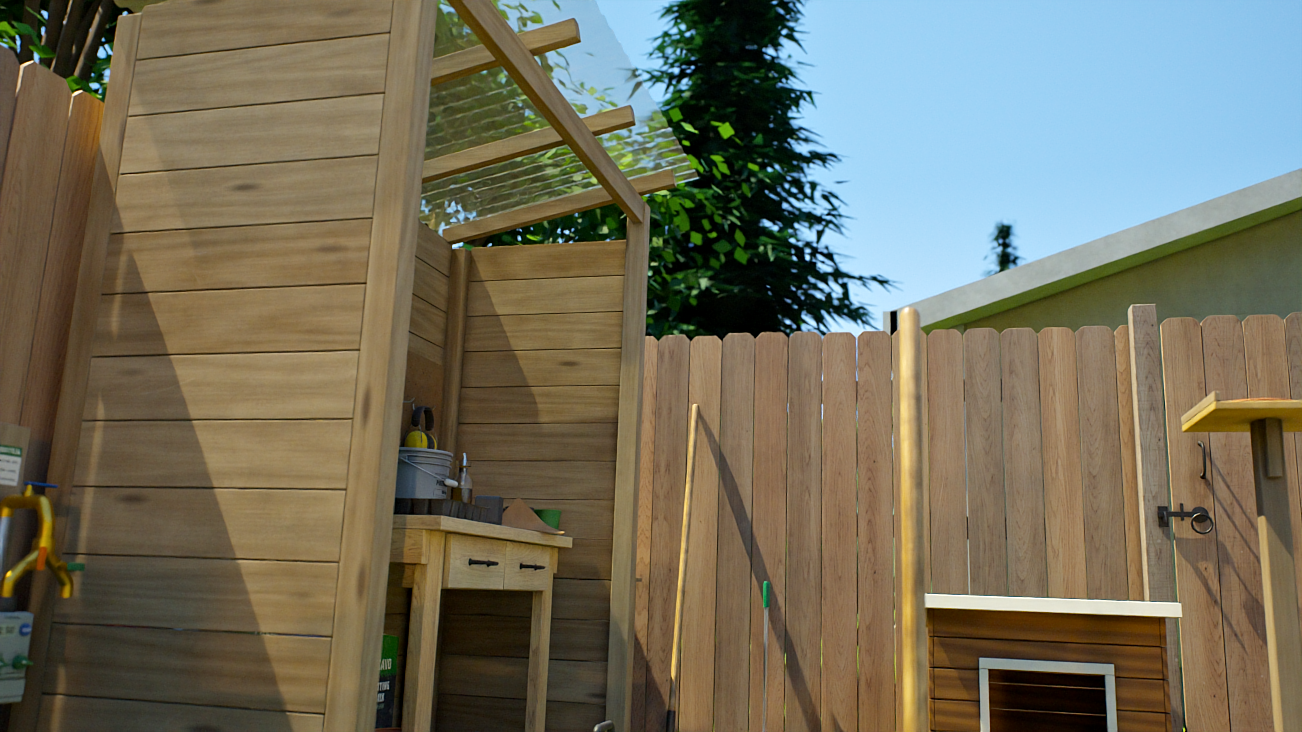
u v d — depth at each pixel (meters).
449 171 3.597
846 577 4.313
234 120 2.387
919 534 1.783
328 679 2.048
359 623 2.054
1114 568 4.068
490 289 4.194
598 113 3.496
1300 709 2.113
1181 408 4.033
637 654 4.464
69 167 2.471
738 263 23.865
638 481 3.873
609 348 4.023
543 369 4.065
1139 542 4.065
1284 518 2.191
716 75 25.347
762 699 4.297
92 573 2.231
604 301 4.060
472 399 4.114
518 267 4.183
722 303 24.007
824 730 4.211
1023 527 4.182
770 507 4.452
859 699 4.203
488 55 3.000
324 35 2.373
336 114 2.320
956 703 3.195
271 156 2.340
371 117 2.295
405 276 2.227
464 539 3.038
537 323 4.112
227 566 2.154
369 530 2.090
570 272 4.122
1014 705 3.922
